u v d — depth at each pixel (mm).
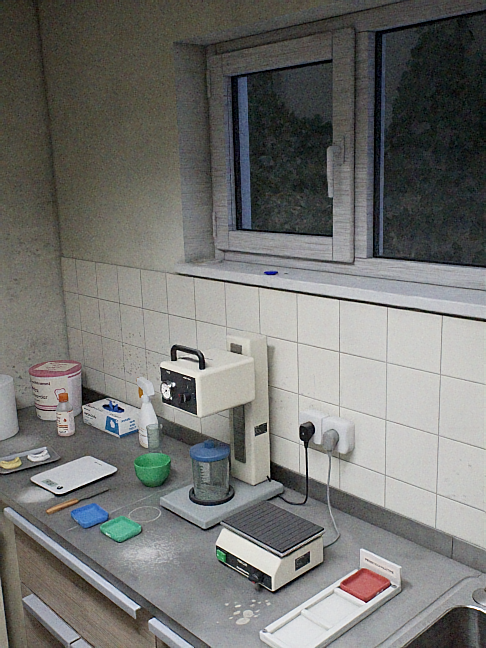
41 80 2690
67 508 1987
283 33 1945
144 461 2150
